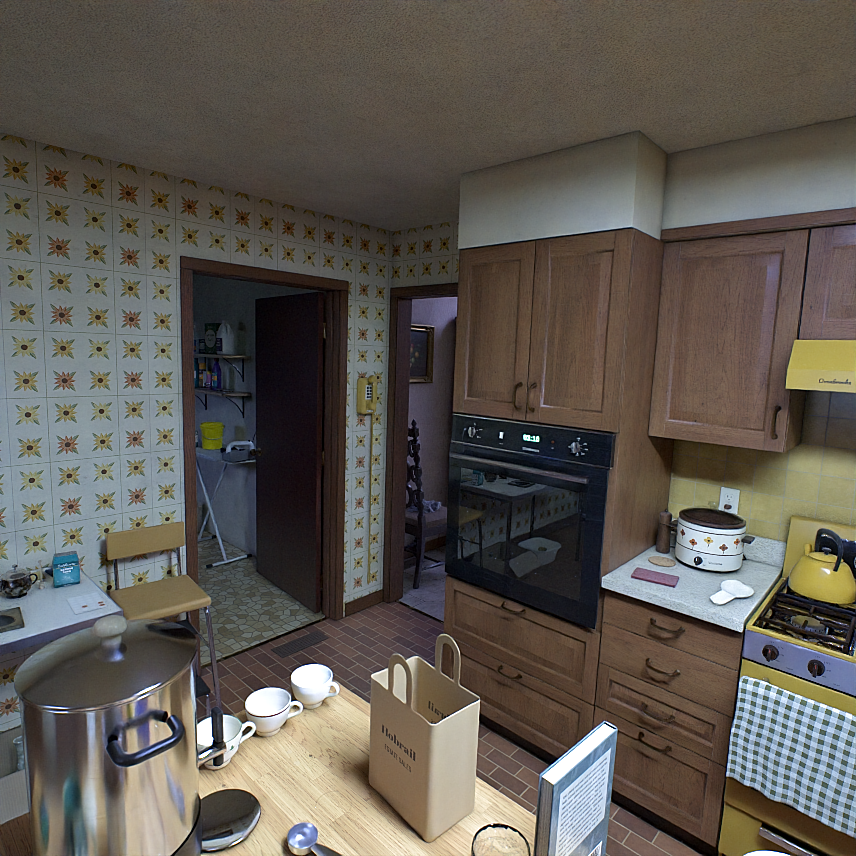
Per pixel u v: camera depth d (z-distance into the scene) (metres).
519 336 2.169
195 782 0.771
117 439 2.405
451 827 0.895
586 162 1.919
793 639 1.580
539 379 2.121
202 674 2.825
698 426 2.003
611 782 0.823
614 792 2.100
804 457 2.048
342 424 3.306
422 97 1.622
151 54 1.422
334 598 3.433
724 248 1.902
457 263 3.119
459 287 2.356
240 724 1.033
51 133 1.985
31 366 2.142
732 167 1.842
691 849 1.894
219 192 2.611
